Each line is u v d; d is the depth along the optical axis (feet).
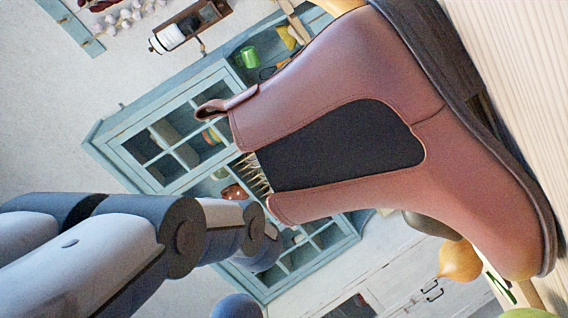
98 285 0.188
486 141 0.901
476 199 0.941
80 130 7.317
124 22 6.771
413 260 8.594
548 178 0.872
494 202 0.947
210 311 9.595
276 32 7.652
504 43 0.691
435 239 8.564
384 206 0.974
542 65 0.623
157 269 0.221
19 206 0.254
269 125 0.834
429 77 0.859
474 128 0.891
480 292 9.628
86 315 0.181
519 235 0.975
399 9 0.839
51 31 6.652
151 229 0.224
